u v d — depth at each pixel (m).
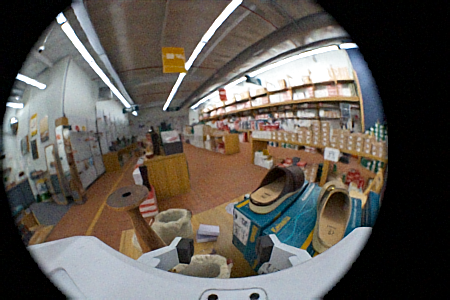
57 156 1.637
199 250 0.332
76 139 2.265
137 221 0.213
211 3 1.152
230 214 0.507
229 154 4.637
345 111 1.231
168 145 2.026
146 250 0.215
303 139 1.639
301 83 2.851
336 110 1.941
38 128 1.168
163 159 1.986
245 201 0.312
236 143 4.682
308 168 1.654
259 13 1.186
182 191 2.203
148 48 2.727
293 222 0.177
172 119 12.510
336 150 0.952
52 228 0.690
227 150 4.572
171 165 2.052
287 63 3.269
